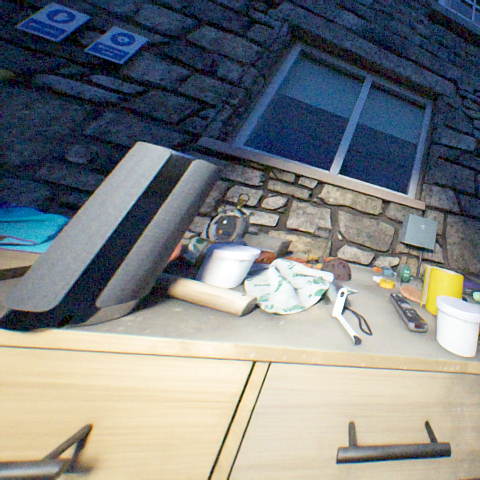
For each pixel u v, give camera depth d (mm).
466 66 1893
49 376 202
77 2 1000
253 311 332
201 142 953
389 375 299
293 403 255
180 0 1151
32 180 776
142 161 259
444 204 1344
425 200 1318
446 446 264
